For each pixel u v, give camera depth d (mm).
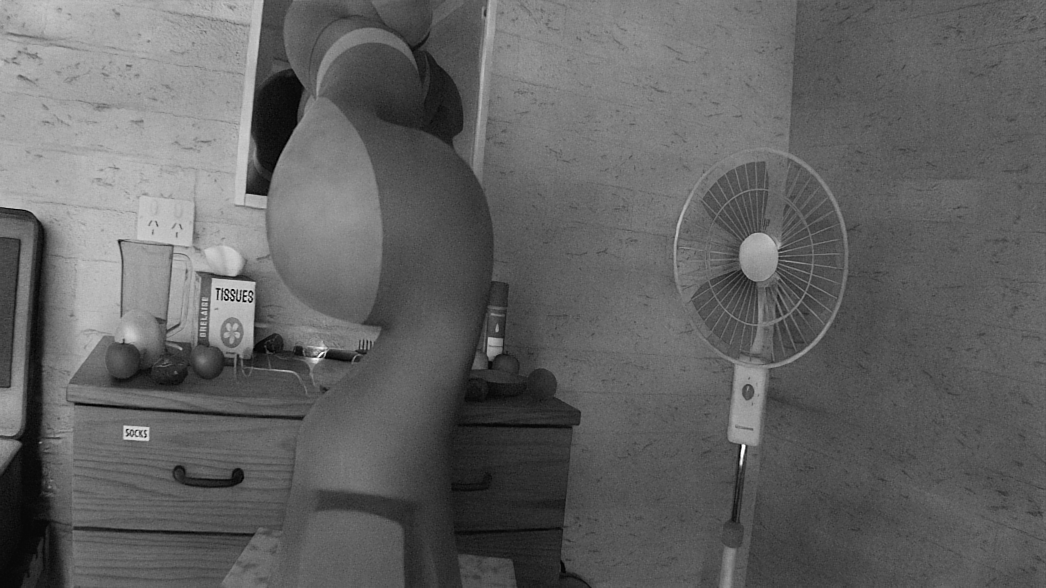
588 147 1878
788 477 2074
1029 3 1447
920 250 1708
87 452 1044
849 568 1831
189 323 1502
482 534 1333
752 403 1724
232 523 1145
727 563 1756
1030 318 1425
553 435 1383
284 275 712
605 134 1896
